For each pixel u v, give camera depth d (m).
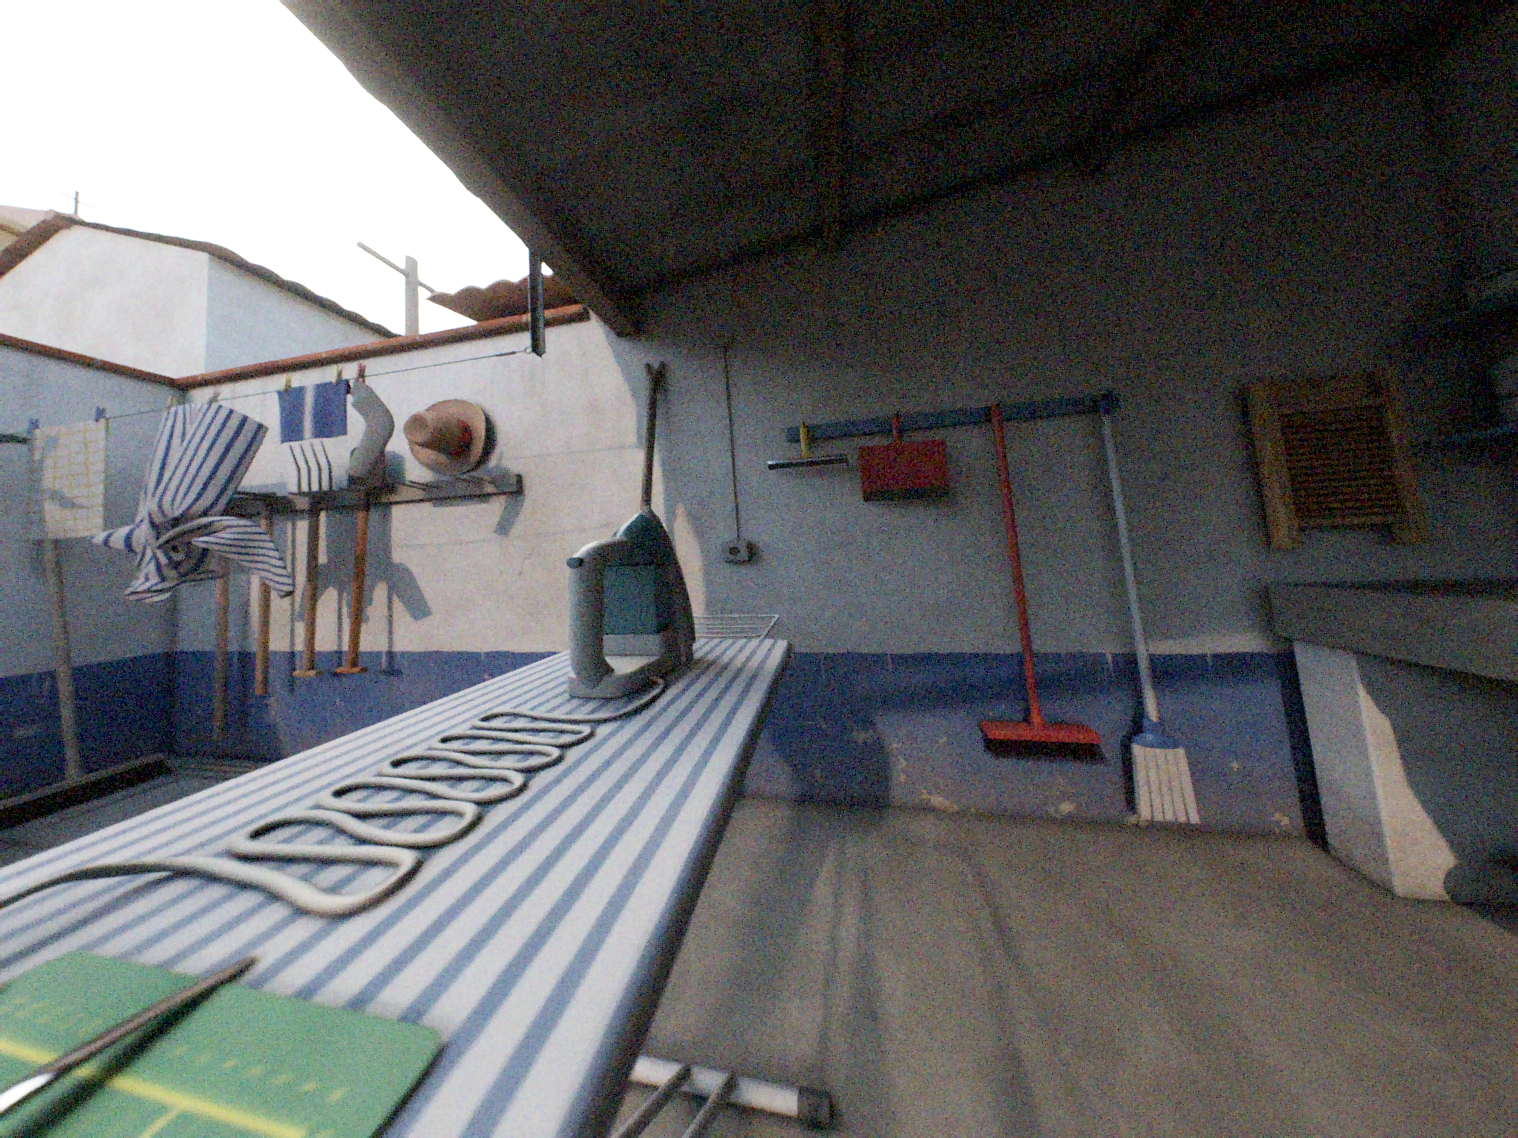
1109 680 0.919
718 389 1.148
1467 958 0.593
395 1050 0.094
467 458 1.297
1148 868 0.778
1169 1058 0.495
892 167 0.942
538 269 0.869
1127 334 0.955
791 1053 0.518
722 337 1.129
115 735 1.372
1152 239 0.957
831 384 1.085
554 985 0.109
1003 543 0.979
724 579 1.111
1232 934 0.644
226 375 1.499
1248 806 0.856
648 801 0.189
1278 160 0.916
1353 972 0.581
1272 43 0.811
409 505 1.337
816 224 1.045
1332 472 0.833
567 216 0.915
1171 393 0.930
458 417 1.309
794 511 1.084
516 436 1.271
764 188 0.944
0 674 1.193
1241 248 0.920
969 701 0.973
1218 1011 0.542
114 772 1.238
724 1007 0.574
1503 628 0.543
